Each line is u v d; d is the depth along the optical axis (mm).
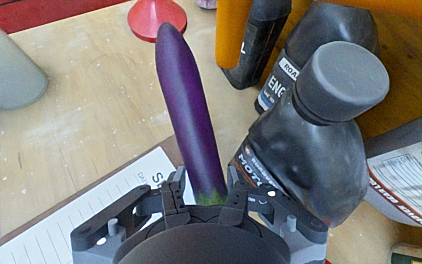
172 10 384
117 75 357
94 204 265
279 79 260
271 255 64
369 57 100
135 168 289
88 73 352
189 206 126
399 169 169
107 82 349
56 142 298
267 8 227
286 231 113
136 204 130
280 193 141
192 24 428
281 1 230
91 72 354
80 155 294
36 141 296
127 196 133
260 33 253
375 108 315
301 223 110
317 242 103
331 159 122
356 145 130
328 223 145
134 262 59
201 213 118
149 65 373
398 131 183
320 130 119
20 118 308
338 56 98
